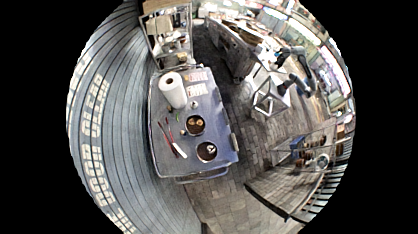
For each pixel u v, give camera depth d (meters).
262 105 1.702
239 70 1.569
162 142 0.526
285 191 0.511
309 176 0.418
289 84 0.863
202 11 3.005
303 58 0.357
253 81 1.887
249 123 1.552
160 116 0.577
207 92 0.664
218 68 1.903
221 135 0.576
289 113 1.741
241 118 1.570
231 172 1.267
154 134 0.535
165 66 1.118
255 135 1.494
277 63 0.843
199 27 2.877
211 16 1.688
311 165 0.418
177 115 0.581
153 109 0.587
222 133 0.581
